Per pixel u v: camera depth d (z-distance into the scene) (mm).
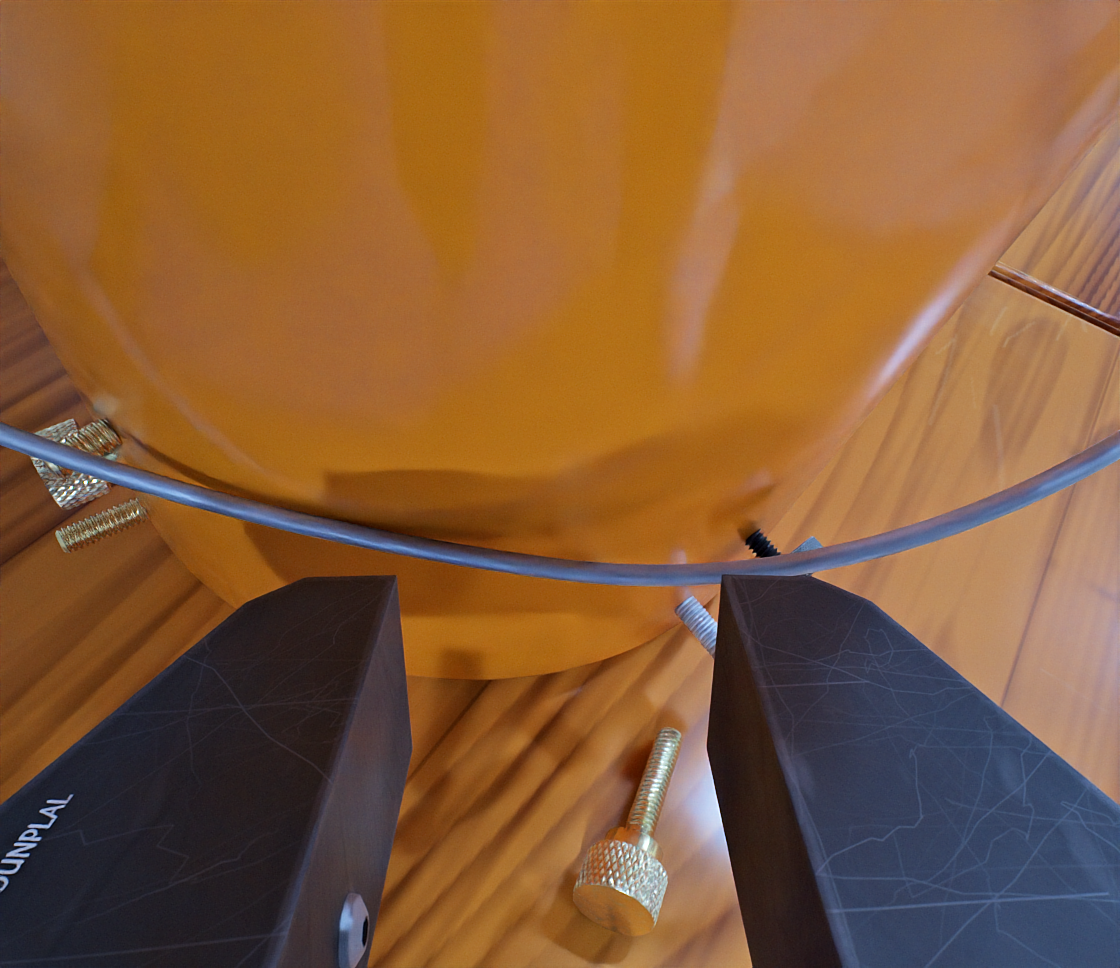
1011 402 315
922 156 97
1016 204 119
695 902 191
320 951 68
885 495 276
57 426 187
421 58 79
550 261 98
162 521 195
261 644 88
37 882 63
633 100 82
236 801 70
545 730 210
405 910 181
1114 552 277
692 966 183
